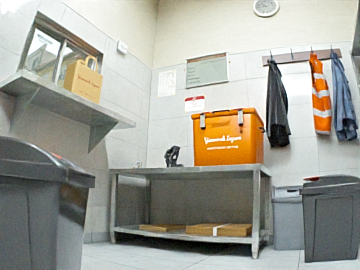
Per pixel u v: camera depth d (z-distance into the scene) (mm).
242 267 1337
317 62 2086
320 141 2051
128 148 2494
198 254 1749
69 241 605
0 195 539
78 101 1513
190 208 2425
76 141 1907
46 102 1514
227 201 2292
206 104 2598
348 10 2121
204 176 2116
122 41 2508
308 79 2206
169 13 3106
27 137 1503
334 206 1267
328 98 1974
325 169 1981
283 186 1924
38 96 1413
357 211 1171
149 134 2804
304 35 2301
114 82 2370
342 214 1230
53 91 1349
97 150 2110
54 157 572
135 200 2512
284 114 2087
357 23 1545
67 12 1831
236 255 1685
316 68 2051
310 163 2051
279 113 2097
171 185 2562
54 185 537
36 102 1509
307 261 1269
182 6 3045
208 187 2399
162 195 2579
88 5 2055
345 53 2080
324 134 2047
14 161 528
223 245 2127
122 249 1798
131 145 2541
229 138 1868
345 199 1238
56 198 536
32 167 528
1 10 1260
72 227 628
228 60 2602
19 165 527
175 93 2779
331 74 2114
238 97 2470
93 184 753
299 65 2269
